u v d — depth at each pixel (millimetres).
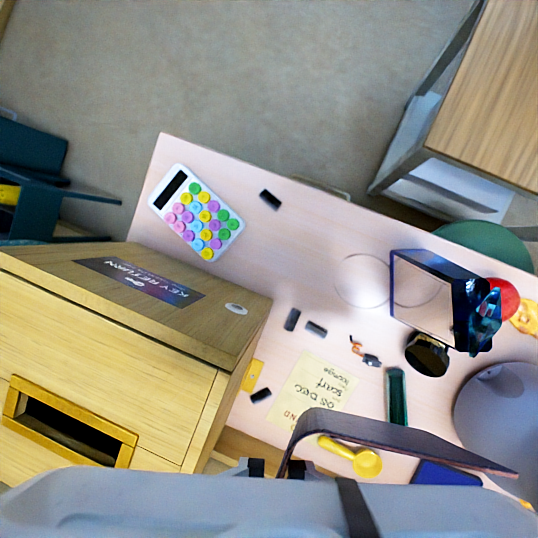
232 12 1271
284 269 500
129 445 283
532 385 389
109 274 332
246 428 541
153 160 507
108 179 1426
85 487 121
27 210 976
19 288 282
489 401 407
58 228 1358
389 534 103
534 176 568
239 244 505
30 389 289
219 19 1281
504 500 124
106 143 1407
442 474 492
